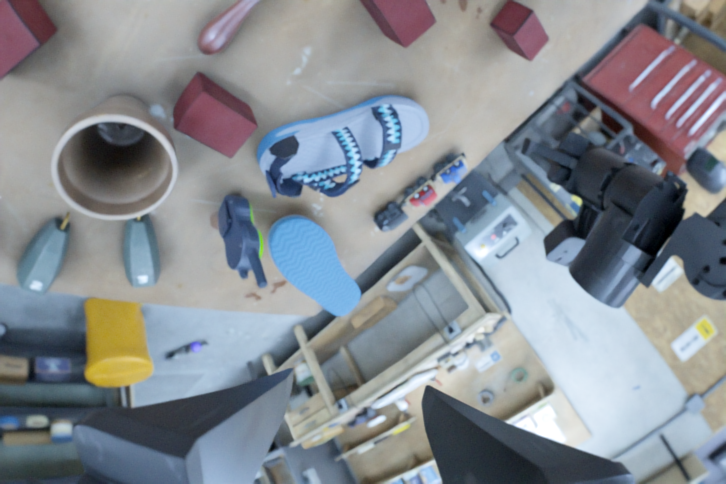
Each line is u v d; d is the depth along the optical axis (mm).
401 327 2733
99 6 193
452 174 588
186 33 256
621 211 219
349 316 2504
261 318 2348
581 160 288
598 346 1849
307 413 2421
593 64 1885
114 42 224
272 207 495
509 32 386
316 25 315
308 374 2662
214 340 2263
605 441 1661
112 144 286
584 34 505
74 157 226
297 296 738
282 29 302
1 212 254
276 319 2469
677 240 182
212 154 375
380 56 383
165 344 1990
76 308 1343
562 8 434
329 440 2808
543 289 2147
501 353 2200
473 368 2290
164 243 435
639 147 1481
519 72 516
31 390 1283
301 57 337
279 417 108
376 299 2458
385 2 281
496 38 436
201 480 54
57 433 1092
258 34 294
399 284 2398
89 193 246
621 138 1550
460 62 445
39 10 157
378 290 2385
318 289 570
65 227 311
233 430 70
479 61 459
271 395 96
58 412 1081
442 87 470
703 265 169
